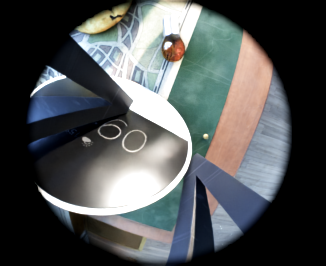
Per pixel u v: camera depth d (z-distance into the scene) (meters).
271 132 0.680
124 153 0.057
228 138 0.130
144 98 0.102
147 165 0.057
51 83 0.070
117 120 0.071
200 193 0.050
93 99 0.054
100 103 0.055
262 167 0.739
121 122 0.071
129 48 0.119
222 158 0.136
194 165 0.065
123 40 0.118
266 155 0.717
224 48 0.108
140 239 1.054
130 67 0.124
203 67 0.115
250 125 0.123
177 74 0.120
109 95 0.053
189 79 0.120
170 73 0.120
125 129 0.068
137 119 0.079
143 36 0.115
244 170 0.762
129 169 0.052
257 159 0.732
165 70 0.120
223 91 0.118
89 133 0.057
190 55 0.114
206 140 0.132
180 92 0.124
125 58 0.122
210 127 0.128
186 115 0.128
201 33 0.107
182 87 0.122
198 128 0.130
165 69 0.120
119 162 0.053
